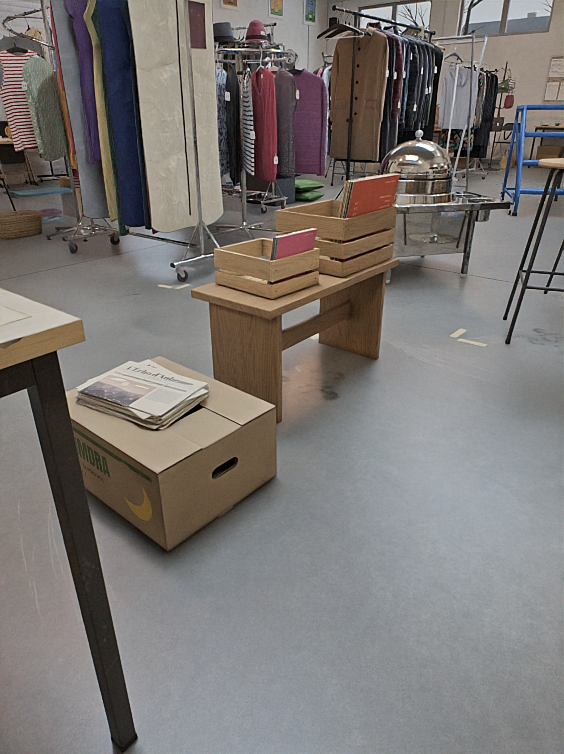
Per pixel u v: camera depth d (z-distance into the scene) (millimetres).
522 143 5341
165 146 3017
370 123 4558
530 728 893
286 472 1532
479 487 1470
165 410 1296
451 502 1413
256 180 6017
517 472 1531
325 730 890
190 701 935
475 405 1884
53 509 1390
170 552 1253
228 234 4584
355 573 1195
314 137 4066
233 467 1337
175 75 2938
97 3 2769
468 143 5909
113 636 762
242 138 4225
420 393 1965
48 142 3933
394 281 3286
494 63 10517
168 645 1033
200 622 1080
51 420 584
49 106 3927
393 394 1959
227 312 1737
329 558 1235
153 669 989
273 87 3543
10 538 1295
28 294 3058
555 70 9921
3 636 1052
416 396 1945
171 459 1182
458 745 869
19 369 538
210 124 3227
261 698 939
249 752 860
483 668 989
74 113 3266
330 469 1545
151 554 1247
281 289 1638
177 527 1238
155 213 3104
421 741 874
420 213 3110
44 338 527
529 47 10063
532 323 2622
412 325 2599
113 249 4079
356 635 1052
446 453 1617
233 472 1340
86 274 3440
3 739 878
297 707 925
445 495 1439
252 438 1360
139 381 1438
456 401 1910
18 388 543
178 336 2475
